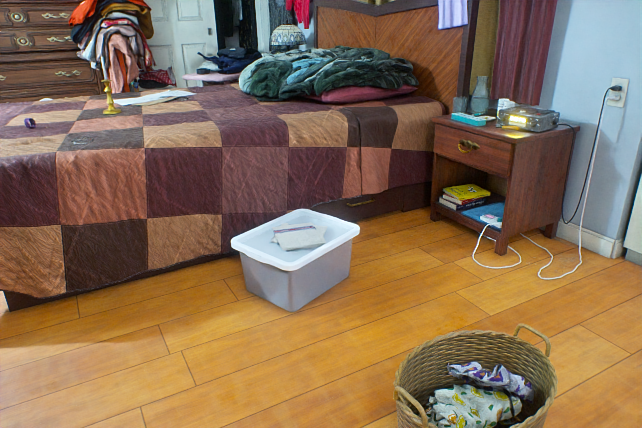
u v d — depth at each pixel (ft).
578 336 5.468
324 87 7.924
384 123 7.888
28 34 11.387
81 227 5.988
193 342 5.489
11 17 11.188
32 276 5.921
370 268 6.985
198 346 5.422
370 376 4.931
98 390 4.815
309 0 12.948
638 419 4.360
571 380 4.828
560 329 5.592
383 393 4.710
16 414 4.544
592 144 7.052
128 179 6.164
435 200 8.398
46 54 11.732
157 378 4.959
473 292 6.349
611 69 6.596
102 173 5.981
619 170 6.782
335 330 5.649
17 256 5.801
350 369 5.032
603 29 6.581
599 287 6.408
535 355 4.211
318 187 7.599
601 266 6.922
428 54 8.718
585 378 4.851
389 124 7.938
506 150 6.676
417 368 4.300
